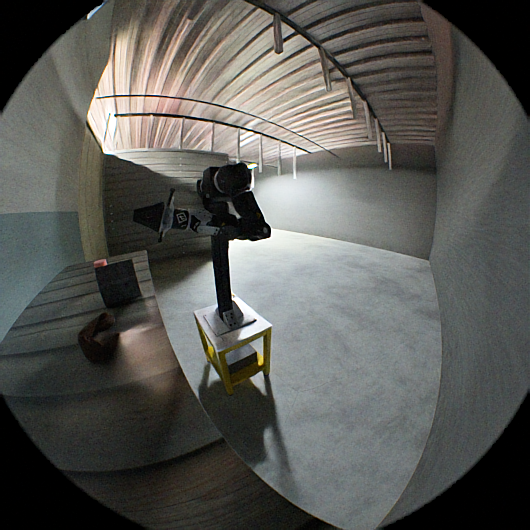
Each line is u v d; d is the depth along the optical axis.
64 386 0.088
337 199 5.355
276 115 3.109
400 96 1.343
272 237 5.936
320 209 5.986
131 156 2.262
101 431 0.065
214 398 0.749
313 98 2.284
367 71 1.150
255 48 1.071
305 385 0.856
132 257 0.924
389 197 3.936
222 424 0.583
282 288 2.233
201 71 1.397
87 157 1.189
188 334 1.305
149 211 0.343
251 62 1.368
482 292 0.425
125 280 0.435
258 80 1.780
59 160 0.495
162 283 2.252
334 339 1.260
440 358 0.703
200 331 0.942
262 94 2.205
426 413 0.362
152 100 1.820
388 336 1.166
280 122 3.439
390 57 0.656
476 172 0.505
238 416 0.645
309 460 0.363
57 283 0.430
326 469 0.291
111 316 0.326
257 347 1.220
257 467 0.342
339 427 0.524
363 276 2.544
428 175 2.796
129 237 2.661
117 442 0.065
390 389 0.665
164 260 3.262
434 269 2.283
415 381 0.635
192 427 0.140
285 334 1.370
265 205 8.338
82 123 0.666
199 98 2.178
